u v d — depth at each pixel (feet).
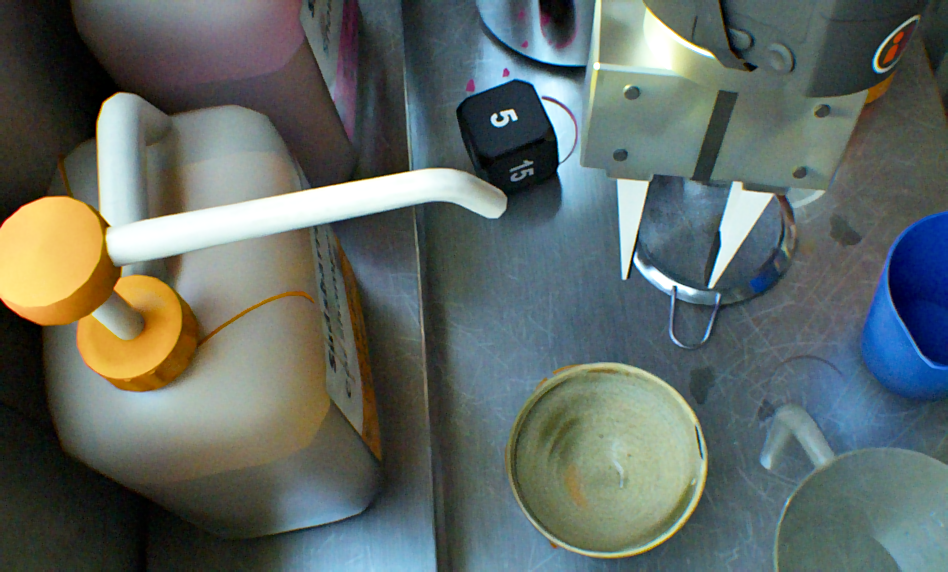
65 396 1.609
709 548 2.309
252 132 1.797
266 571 2.243
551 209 2.678
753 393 2.432
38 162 2.047
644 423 2.310
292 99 2.187
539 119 2.555
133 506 2.310
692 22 1.232
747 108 1.361
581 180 2.700
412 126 2.677
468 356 2.552
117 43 1.975
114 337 1.514
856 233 2.554
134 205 1.576
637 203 1.596
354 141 2.519
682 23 1.244
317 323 1.752
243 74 2.074
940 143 2.620
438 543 2.232
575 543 2.171
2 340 1.833
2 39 1.951
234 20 1.932
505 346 2.550
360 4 2.800
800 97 1.336
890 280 2.336
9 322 1.865
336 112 2.366
